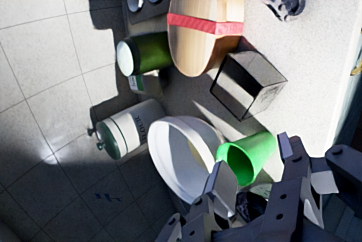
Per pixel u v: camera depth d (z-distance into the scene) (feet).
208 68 0.879
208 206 0.305
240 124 1.284
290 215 0.203
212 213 0.307
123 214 1.921
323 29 0.696
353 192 0.302
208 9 0.609
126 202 1.908
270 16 0.726
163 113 1.504
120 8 0.820
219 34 0.712
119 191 1.769
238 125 1.297
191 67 0.869
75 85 0.893
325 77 0.859
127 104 1.432
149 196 2.207
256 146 1.064
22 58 0.433
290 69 0.899
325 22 0.669
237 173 1.204
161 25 0.915
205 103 1.277
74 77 0.851
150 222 2.376
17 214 0.780
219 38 0.737
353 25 0.635
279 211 0.212
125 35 1.019
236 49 0.915
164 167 1.518
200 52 0.788
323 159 0.303
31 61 0.496
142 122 1.356
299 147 0.353
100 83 1.083
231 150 1.152
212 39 0.718
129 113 1.264
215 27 0.667
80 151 1.196
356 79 1.636
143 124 1.370
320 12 0.642
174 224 0.314
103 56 0.970
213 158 1.155
